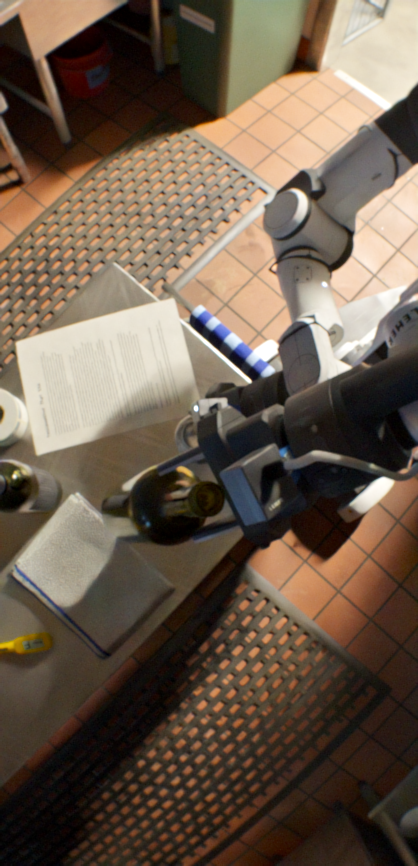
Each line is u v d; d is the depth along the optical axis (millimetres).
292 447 435
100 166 1999
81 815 1709
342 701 1803
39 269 1950
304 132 2063
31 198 1985
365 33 2164
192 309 1111
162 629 1815
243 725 1772
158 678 1784
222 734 1775
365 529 1879
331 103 2090
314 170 768
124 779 1731
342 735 1777
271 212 781
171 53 2011
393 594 1855
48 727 914
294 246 782
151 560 961
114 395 991
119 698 1773
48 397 987
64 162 2010
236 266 1975
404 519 1888
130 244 1961
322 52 1986
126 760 1750
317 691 1796
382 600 1851
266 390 736
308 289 744
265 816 1738
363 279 1988
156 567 959
